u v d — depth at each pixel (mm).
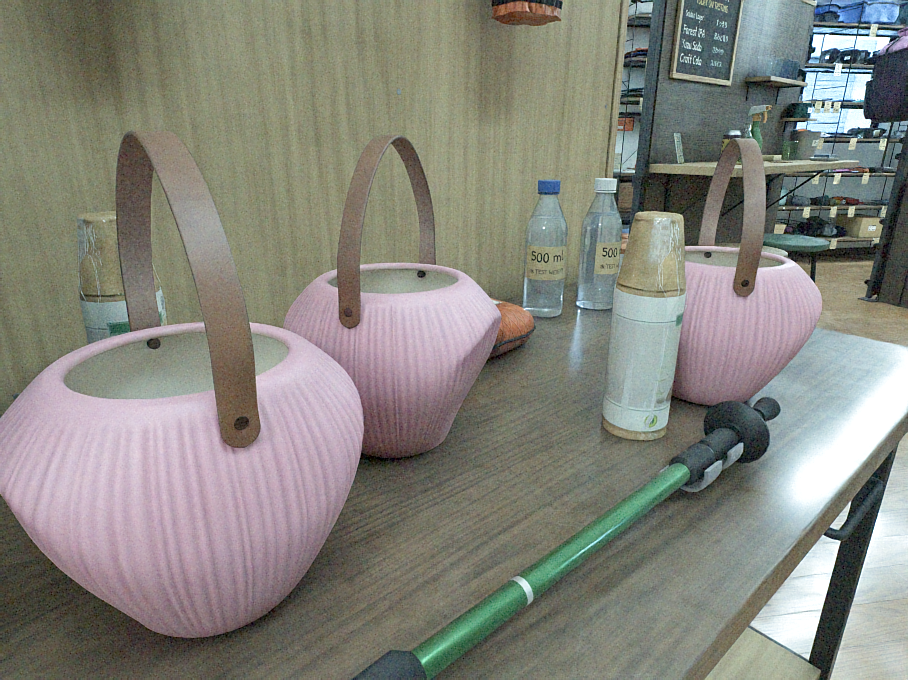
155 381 384
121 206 328
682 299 501
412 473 481
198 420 262
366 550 391
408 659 270
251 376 261
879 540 1547
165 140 268
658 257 485
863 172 4866
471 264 936
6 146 516
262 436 277
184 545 259
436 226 868
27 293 553
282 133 679
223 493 266
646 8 4135
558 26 934
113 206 583
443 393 449
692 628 331
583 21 969
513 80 898
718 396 585
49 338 574
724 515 431
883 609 1319
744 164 534
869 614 1304
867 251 5469
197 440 261
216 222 254
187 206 251
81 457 248
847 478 479
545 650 315
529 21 795
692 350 561
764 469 491
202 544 263
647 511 396
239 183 660
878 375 691
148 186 326
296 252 728
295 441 289
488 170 910
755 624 1275
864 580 1405
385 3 724
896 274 3751
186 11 583
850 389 652
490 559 383
